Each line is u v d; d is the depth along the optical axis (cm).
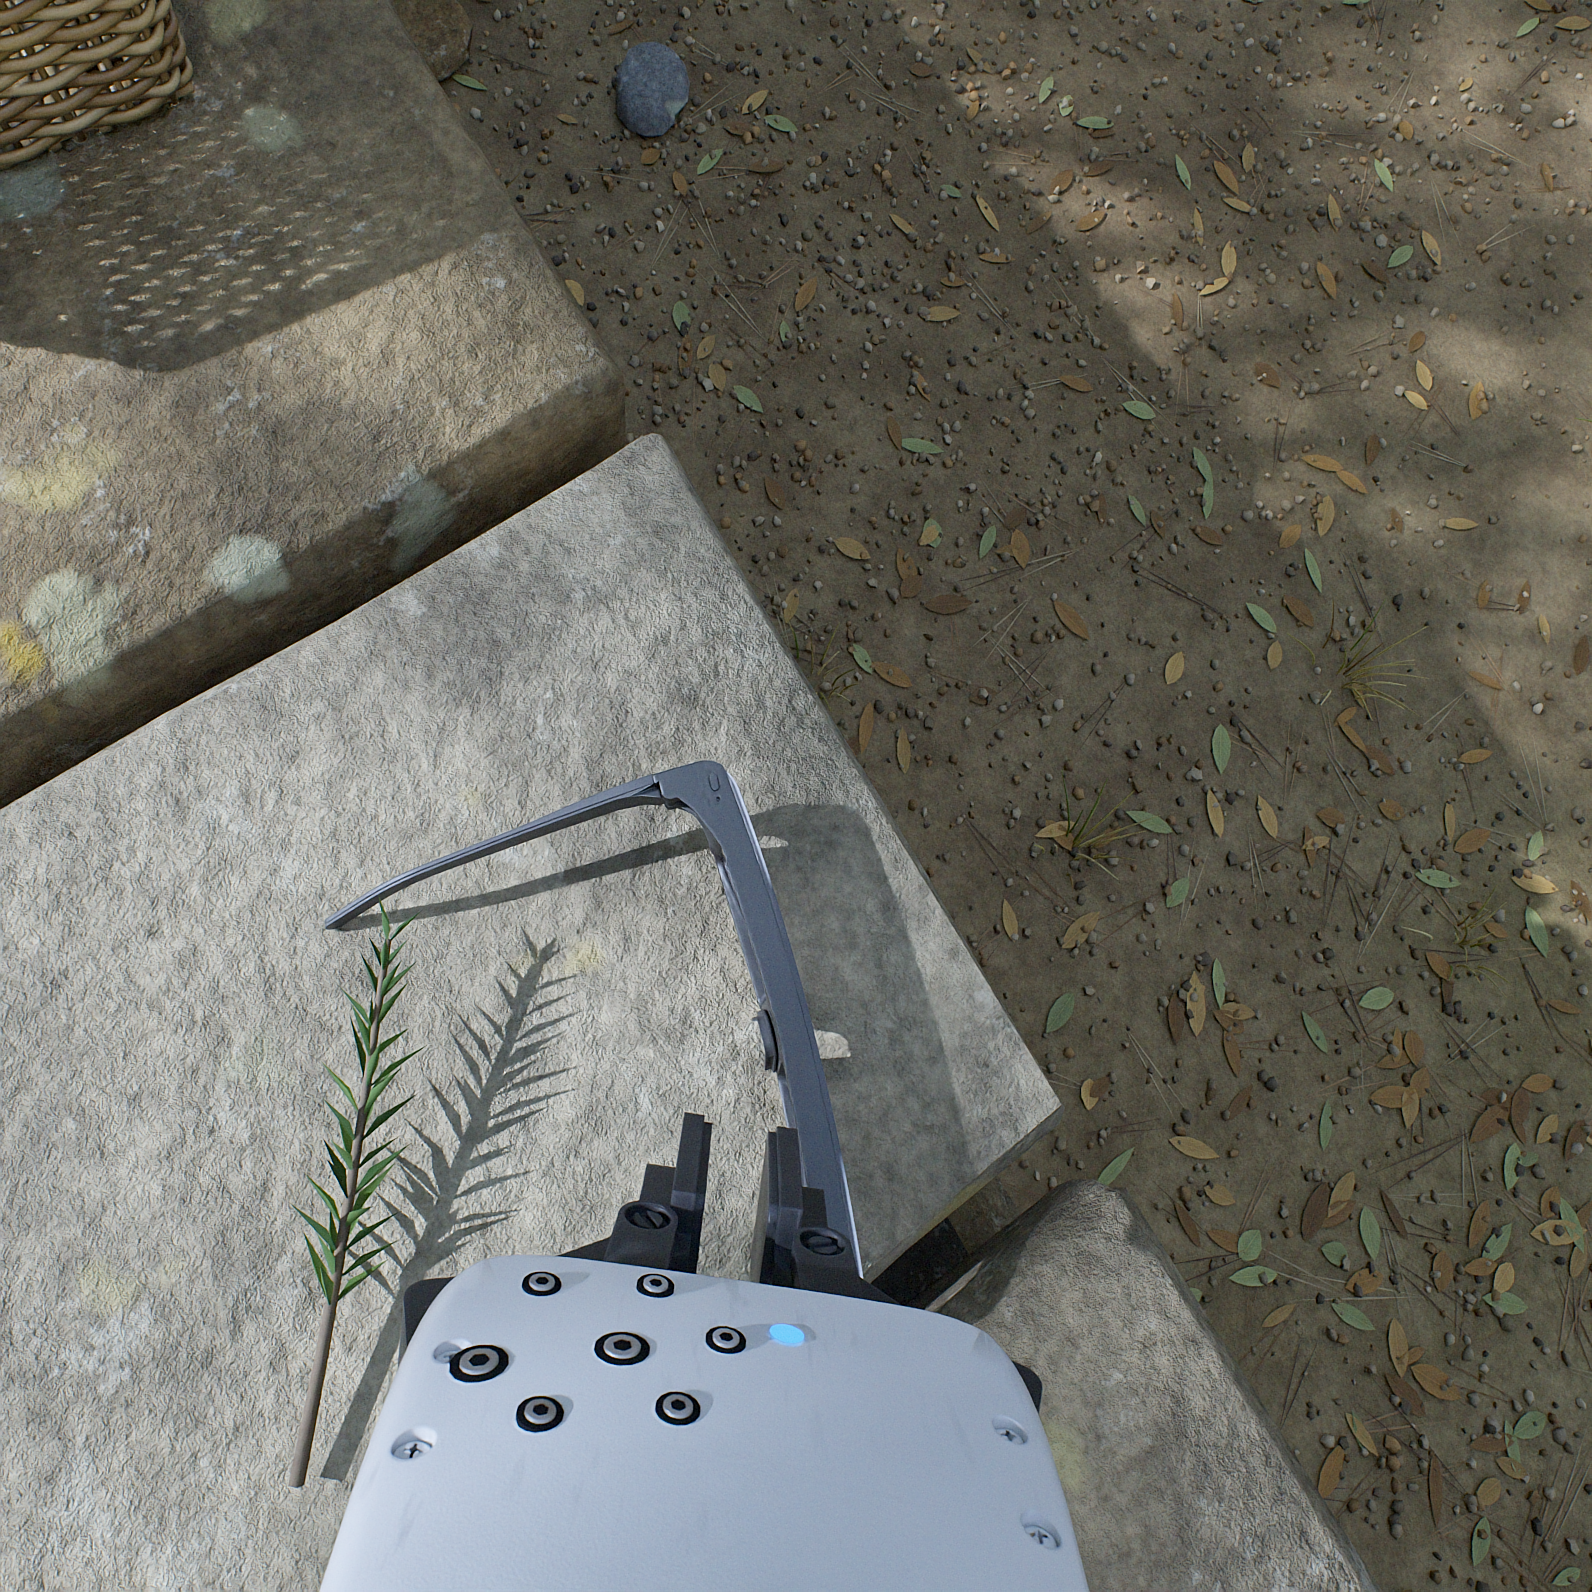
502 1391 15.0
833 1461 14.5
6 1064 37.4
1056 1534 14.5
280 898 39.6
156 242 46.2
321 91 48.8
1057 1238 39.4
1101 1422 37.3
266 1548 34.4
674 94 137.6
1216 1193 110.9
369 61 49.5
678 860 41.2
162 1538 34.3
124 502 43.1
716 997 40.0
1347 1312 109.0
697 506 45.2
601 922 40.4
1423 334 141.1
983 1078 40.0
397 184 47.9
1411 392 138.5
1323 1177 112.1
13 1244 36.1
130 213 46.4
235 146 47.7
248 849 40.0
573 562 44.0
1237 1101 113.6
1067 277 138.7
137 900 39.2
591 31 142.6
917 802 118.6
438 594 43.1
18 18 41.4
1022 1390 17.4
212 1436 35.1
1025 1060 40.3
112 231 46.1
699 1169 23.8
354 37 49.8
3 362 44.2
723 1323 17.2
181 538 42.9
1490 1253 111.6
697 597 44.0
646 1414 14.8
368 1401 35.7
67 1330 35.5
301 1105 37.8
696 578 44.2
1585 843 123.9
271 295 46.0
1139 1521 36.6
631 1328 16.7
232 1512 34.6
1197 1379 37.9
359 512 44.0
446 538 48.0
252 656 45.8
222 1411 35.3
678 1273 18.8
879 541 126.5
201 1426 35.1
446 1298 17.2
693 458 127.9
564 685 42.6
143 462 43.6
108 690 42.2
